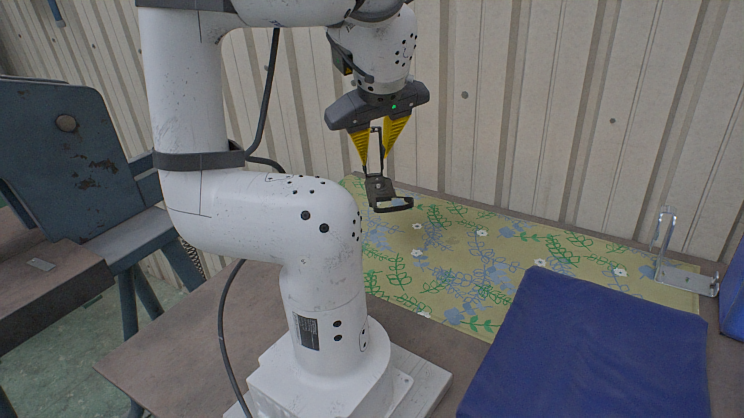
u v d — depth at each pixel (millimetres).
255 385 457
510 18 723
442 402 531
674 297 651
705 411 487
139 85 1392
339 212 368
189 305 693
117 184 913
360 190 959
